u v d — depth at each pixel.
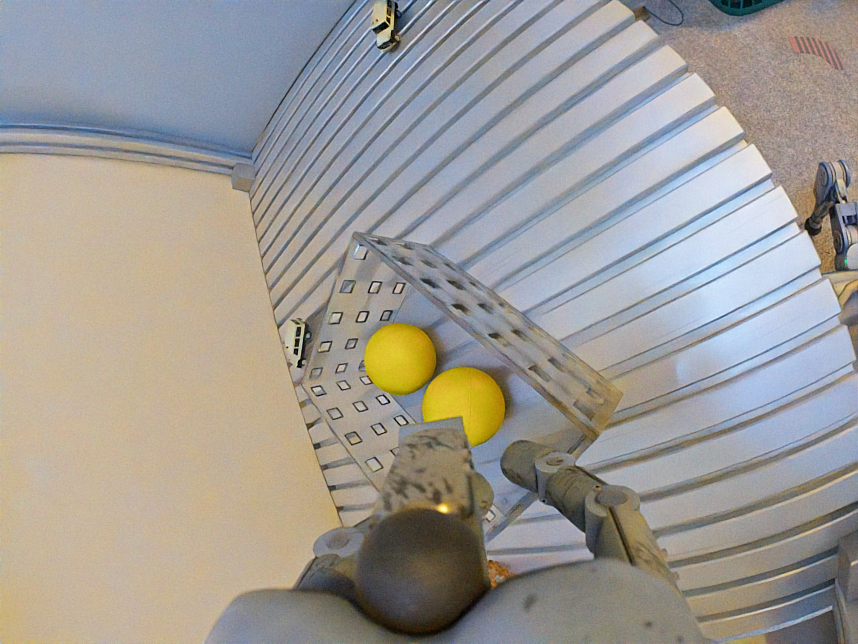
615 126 0.215
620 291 0.228
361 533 0.102
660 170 0.200
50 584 0.169
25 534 0.174
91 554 0.224
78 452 0.262
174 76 0.371
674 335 0.206
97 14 0.208
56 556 0.192
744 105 0.605
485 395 0.247
